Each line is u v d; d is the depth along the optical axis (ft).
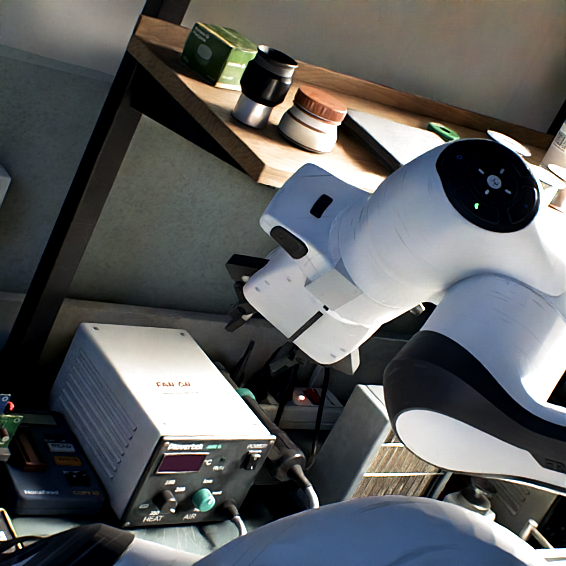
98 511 4.026
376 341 5.494
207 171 4.547
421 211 2.462
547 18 5.018
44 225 4.303
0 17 3.762
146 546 1.267
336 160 3.476
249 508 4.494
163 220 4.574
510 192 2.446
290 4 4.304
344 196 2.861
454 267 2.527
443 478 4.677
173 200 4.543
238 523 4.186
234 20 4.220
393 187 2.557
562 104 5.380
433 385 2.414
